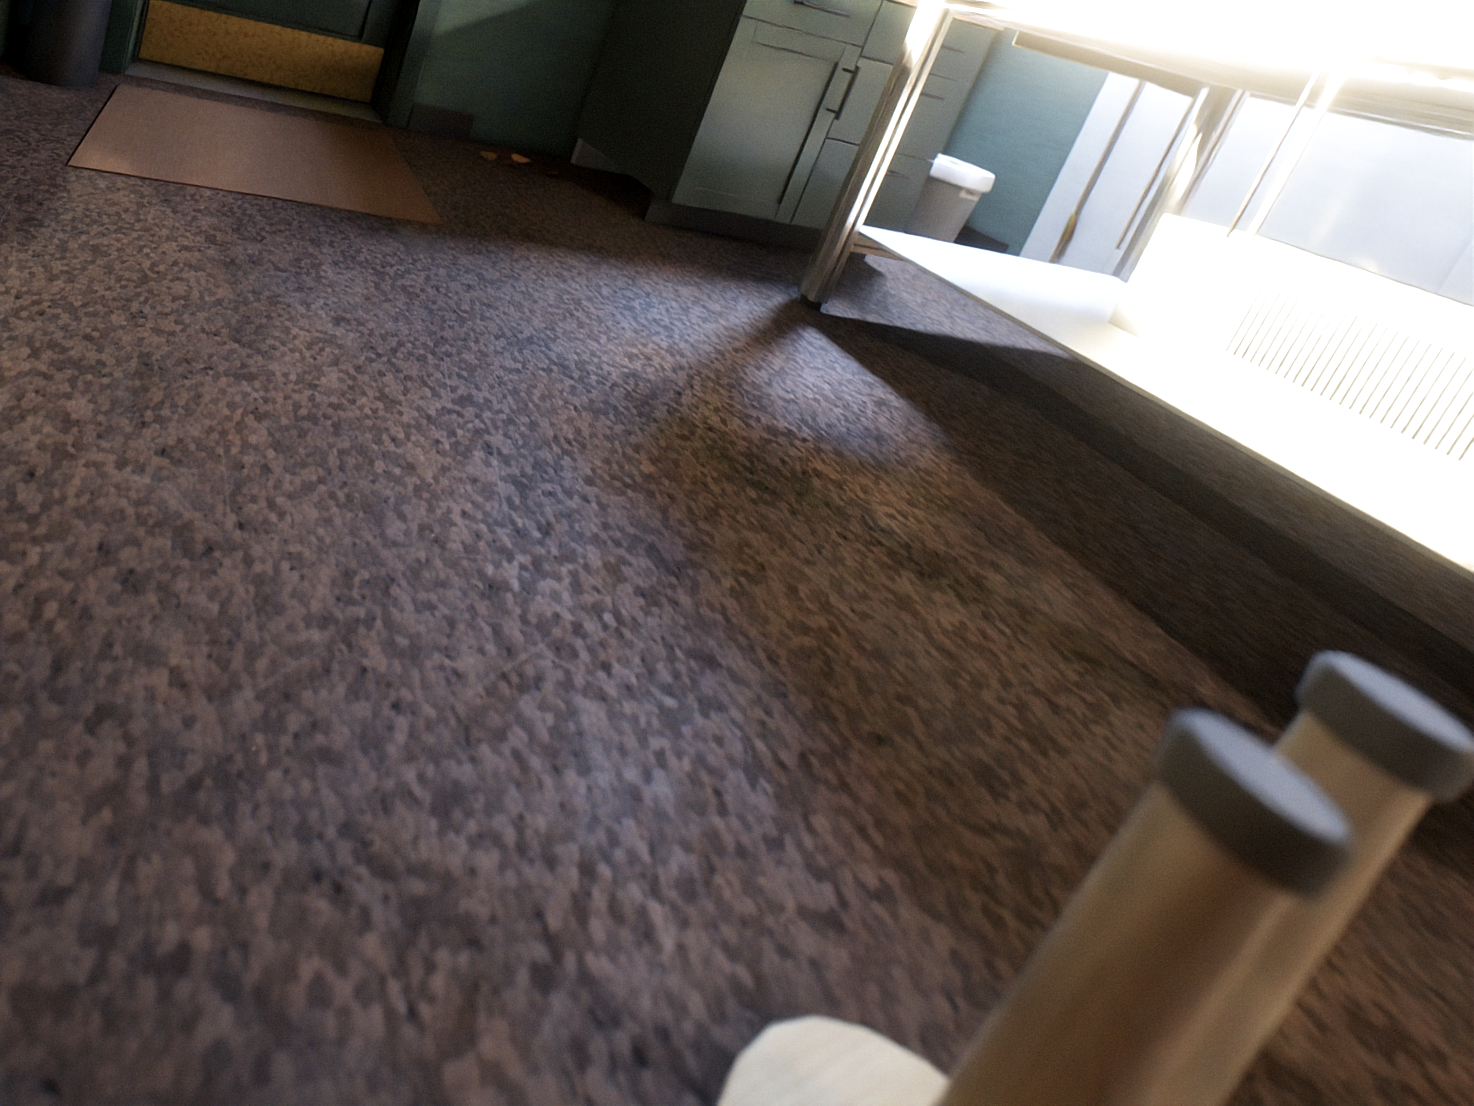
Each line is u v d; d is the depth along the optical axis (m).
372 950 0.419
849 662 0.701
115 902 0.412
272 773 0.492
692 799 0.544
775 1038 0.409
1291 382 1.114
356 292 1.164
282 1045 0.376
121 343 0.894
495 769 0.530
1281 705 0.789
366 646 0.596
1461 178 1.589
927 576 0.849
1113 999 0.246
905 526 0.930
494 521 0.763
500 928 0.443
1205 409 1.040
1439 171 1.619
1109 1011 0.246
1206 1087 0.305
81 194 1.257
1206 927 0.232
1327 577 1.063
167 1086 0.354
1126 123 2.171
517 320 1.208
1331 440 1.046
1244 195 1.906
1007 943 0.503
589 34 2.286
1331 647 0.908
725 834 0.526
